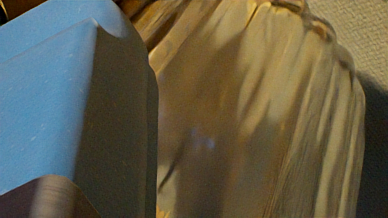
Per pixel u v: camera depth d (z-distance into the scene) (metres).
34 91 0.064
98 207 0.053
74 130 0.057
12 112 0.062
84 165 0.055
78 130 0.057
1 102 0.066
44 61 0.069
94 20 0.074
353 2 0.198
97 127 0.060
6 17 0.162
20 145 0.056
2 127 0.061
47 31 0.083
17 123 0.060
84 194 0.052
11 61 0.075
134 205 0.059
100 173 0.056
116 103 0.066
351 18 0.202
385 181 0.243
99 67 0.067
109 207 0.055
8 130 0.060
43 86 0.064
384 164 0.238
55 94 0.061
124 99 0.069
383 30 0.199
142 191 0.062
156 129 0.077
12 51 0.083
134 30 0.084
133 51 0.079
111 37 0.076
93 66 0.066
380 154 0.235
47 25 0.084
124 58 0.075
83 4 0.084
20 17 0.093
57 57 0.068
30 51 0.075
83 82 0.063
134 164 0.063
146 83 0.079
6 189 0.052
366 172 0.245
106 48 0.072
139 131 0.068
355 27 0.204
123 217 0.056
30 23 0.088
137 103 0.072
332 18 0.205
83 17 0.081
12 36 0.088
